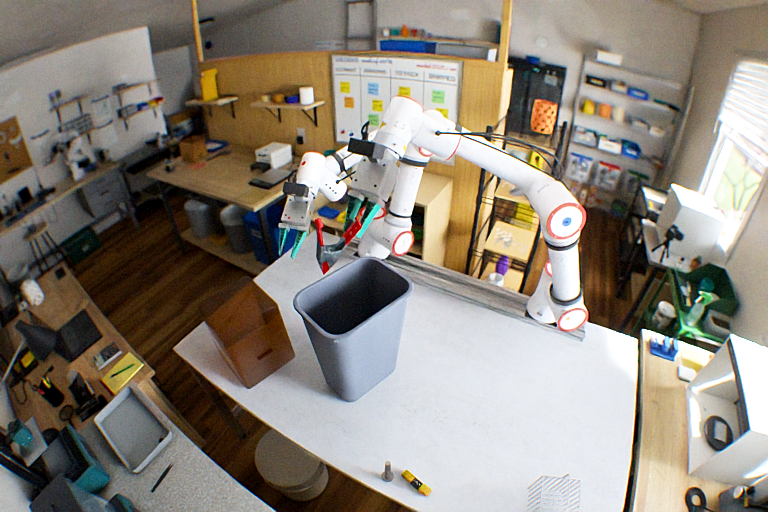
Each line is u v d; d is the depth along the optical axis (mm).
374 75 1895
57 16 1458
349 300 1082
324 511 1425
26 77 1980
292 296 1473
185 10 2989
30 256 2615
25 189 2310
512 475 868
